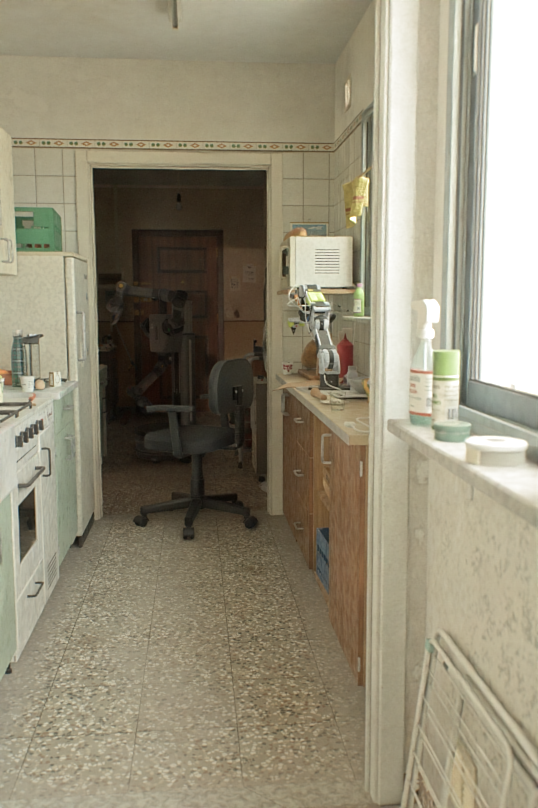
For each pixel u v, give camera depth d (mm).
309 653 2897
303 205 4591
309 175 4573
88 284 4526
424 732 1840
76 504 4063
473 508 1628
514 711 1434
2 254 3619
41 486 3168
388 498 1922
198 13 3727
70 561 3944
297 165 4560
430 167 1847
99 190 9002
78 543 4241
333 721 2427
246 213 9176
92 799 2050
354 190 3583
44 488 3228
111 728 2392
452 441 1491
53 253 3946
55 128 4420
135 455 6710
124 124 4450
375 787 2024
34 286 3957
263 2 3594
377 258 1902
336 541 2765
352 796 2058
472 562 1639
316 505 3405
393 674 1979
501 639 1489
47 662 2834
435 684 1909
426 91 1825
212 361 9351
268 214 4624
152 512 4560
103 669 2777
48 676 2727
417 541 1956
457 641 1742
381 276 1867
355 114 3972
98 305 9156
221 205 9140
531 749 1310
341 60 4324
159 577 3707
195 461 4576
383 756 2003
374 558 1979
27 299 3962
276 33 4002
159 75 4434
